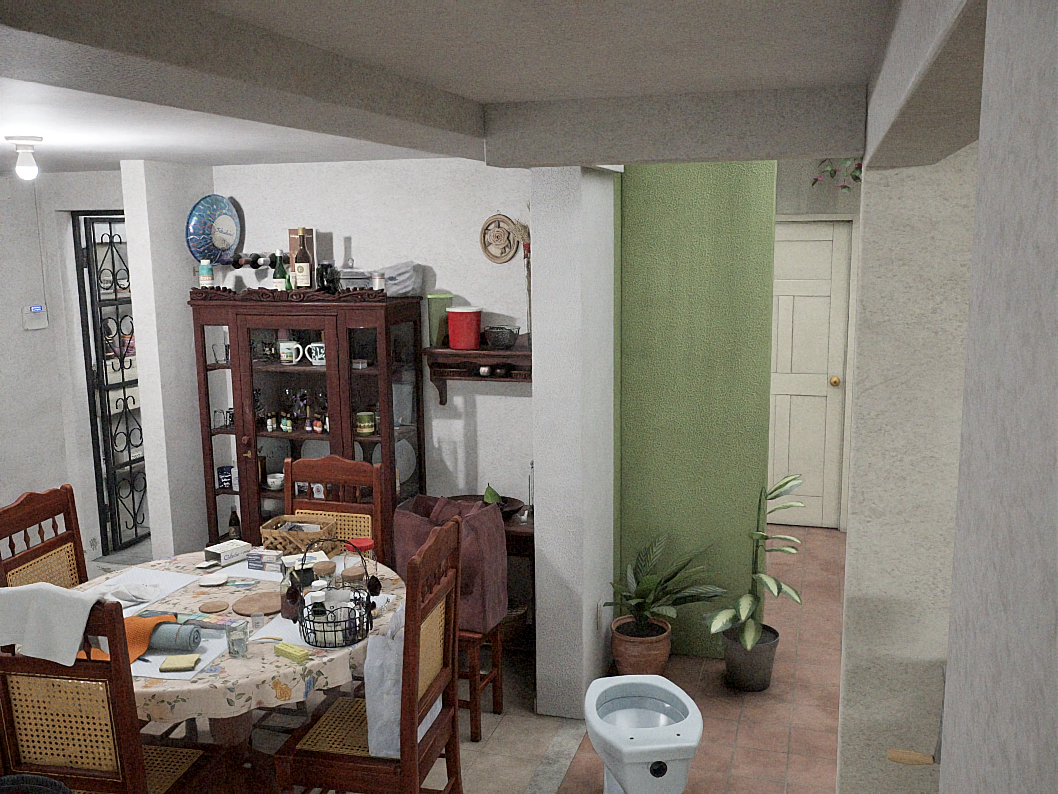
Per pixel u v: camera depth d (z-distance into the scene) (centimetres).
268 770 329.0
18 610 241.6
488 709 405.3
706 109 228.5
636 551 452.1
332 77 170.3
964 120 121.7
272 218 460.9
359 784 282.8
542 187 363.9
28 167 312.4
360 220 448.2
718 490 436.3
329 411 422.8
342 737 295.9
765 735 381.9
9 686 252.0
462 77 200.4
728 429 430.5
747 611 392.0
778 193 608.4
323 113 185.2
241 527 447.2
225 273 473.1
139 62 126.7
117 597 319.6
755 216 412.4
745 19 147.0
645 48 170.1
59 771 252.7
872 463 230.9
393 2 133.0
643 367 436.9
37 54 120.1
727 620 397.4
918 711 237.5
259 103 169.4
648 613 399.1
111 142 336.2
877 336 225.9
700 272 422.8
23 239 496.2
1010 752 34.1
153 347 432.7
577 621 388.9
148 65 129.1
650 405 438.8
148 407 438.7
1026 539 32.8
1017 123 37.2
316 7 135.4
